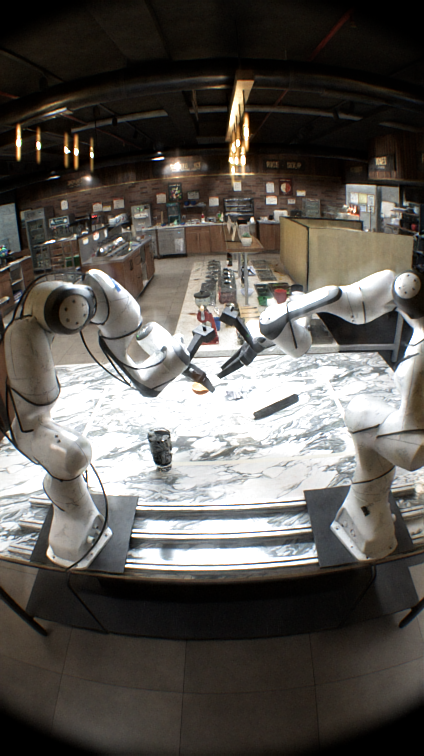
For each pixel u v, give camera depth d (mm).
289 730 878
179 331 2351
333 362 1855
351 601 1281
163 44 1515
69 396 1706
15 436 770
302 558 846
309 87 1856
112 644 1341
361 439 783
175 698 1082
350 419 807
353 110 2786
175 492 1140
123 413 1558
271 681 1138
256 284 3281
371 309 850
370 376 1703
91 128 4061
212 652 1312
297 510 1034
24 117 1935
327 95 1923
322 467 1189
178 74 1802
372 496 801
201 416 1510
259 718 961
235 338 2200
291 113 3915
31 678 1080
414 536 834
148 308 5698
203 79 1842
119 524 980
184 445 1350
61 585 1432
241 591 1418
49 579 1455
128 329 841
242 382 1674
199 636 1218
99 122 3594
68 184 8980
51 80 1900
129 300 819
